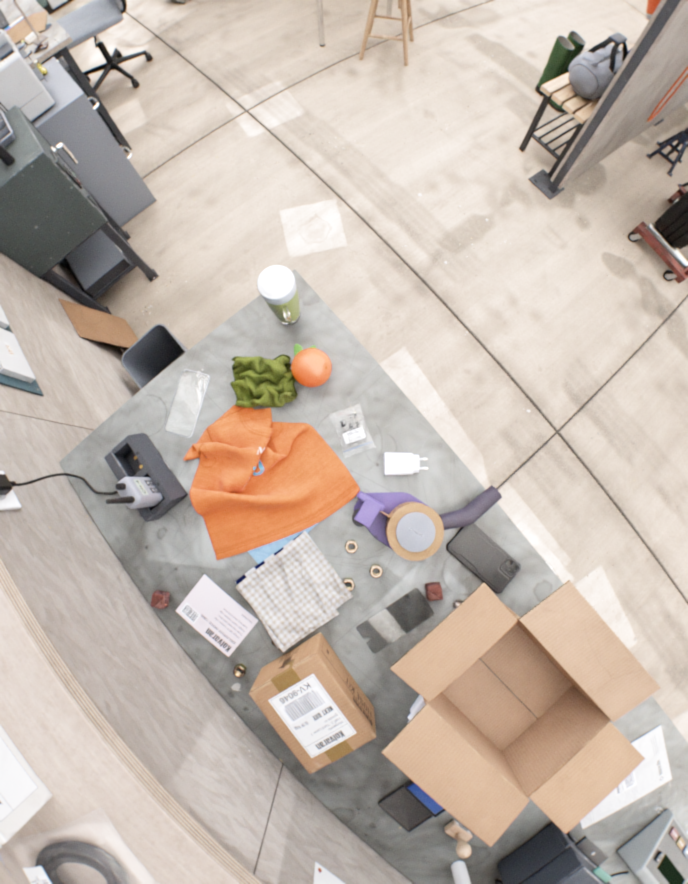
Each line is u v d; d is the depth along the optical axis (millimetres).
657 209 1890
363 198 1862
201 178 1883
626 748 528
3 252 1099
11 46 1004
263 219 1840
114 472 701
